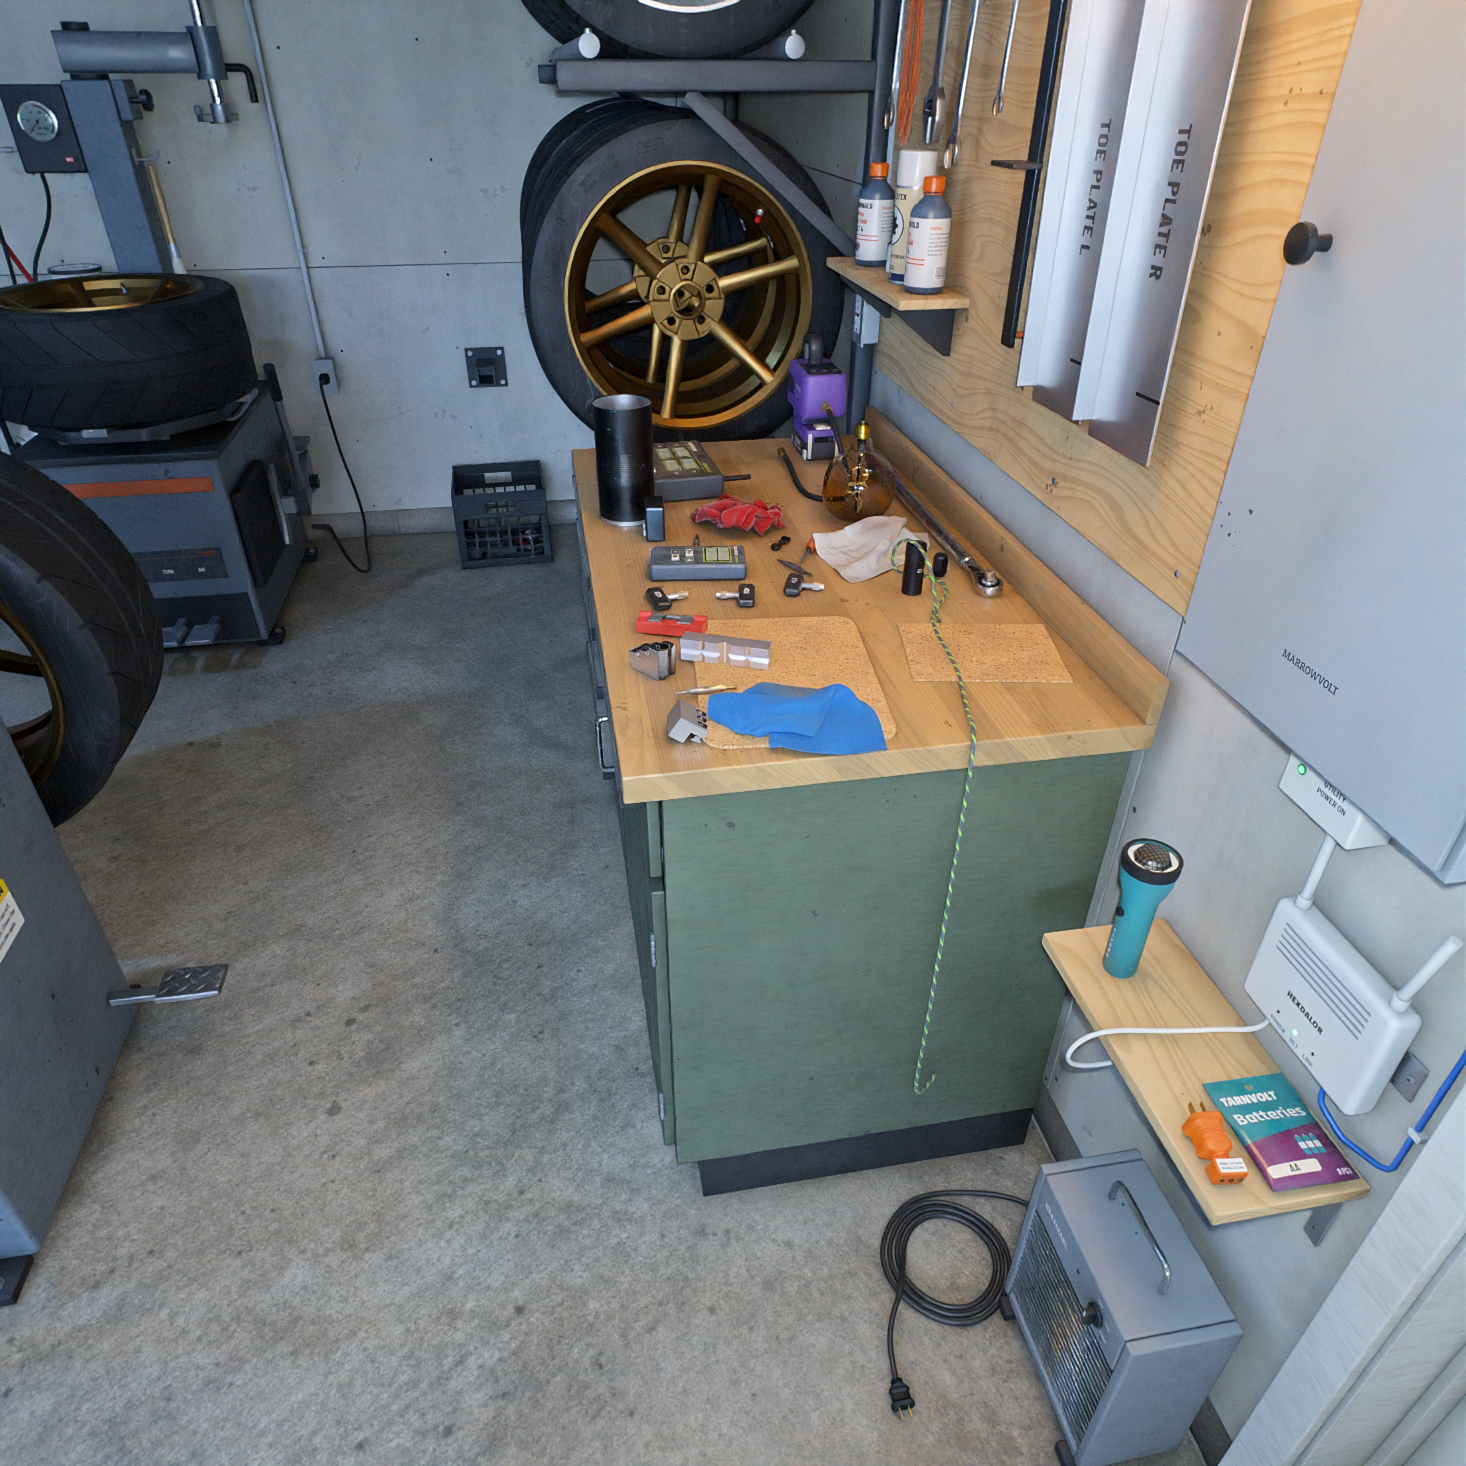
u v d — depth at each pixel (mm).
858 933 1345
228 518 2916
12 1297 1472
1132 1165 1309
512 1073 1823
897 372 1993
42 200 3160
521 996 1975
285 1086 1799
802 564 1612
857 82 1898
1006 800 1259
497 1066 1836
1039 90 1272
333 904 2192
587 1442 1332
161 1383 1391
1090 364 1202
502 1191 1631
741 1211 1603
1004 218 1483
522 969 2034
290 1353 1424
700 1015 1380
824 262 2162
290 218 3302
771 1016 1407
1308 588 836
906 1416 1359
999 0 1434
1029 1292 1391
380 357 3581
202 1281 1509
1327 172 774
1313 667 839
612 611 1470
